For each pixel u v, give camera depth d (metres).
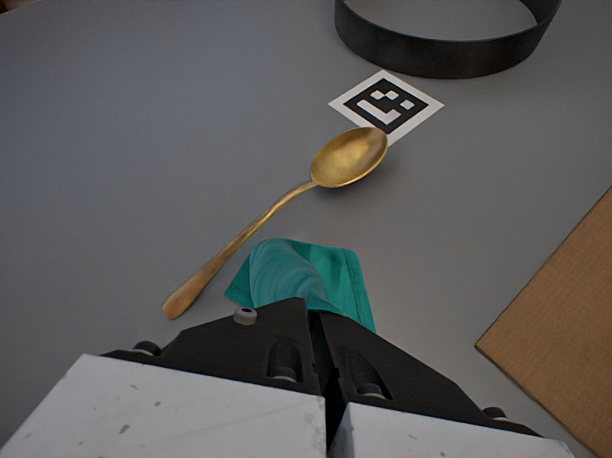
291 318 0.098
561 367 0.204
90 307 0.243
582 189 0.278
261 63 0.395
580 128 0.315
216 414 0.050
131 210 0.288
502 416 0.067
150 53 0.418
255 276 0.195
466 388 0.204
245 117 0.346
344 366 0.074
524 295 0.229
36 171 0.319
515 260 0.247
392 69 0.374
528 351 0.210
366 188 0.289
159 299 0.244
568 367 0.204
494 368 0.209
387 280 0.244
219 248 0.264
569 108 0.330
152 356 0.061
